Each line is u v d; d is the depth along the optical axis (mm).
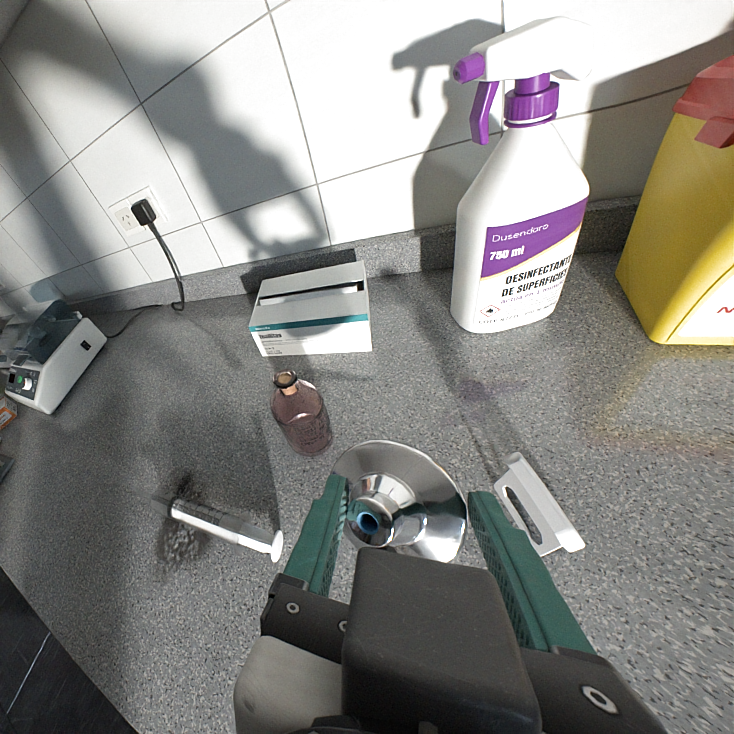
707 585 116
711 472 136
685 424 154
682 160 152
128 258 664
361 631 51
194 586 267
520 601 72
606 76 187
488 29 208
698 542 124
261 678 61
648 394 177
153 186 494
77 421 554
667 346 185
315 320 345
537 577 78
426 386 286
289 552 249
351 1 239
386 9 232
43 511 433
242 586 248
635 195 227
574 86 203
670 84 173
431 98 267
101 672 247
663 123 187
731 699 101
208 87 349
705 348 170
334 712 51
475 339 290
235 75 327
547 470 191
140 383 538
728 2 149
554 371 230
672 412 162
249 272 523
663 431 159
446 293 345
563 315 254
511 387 243
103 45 355
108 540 346
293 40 281
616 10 163
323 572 103
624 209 230
